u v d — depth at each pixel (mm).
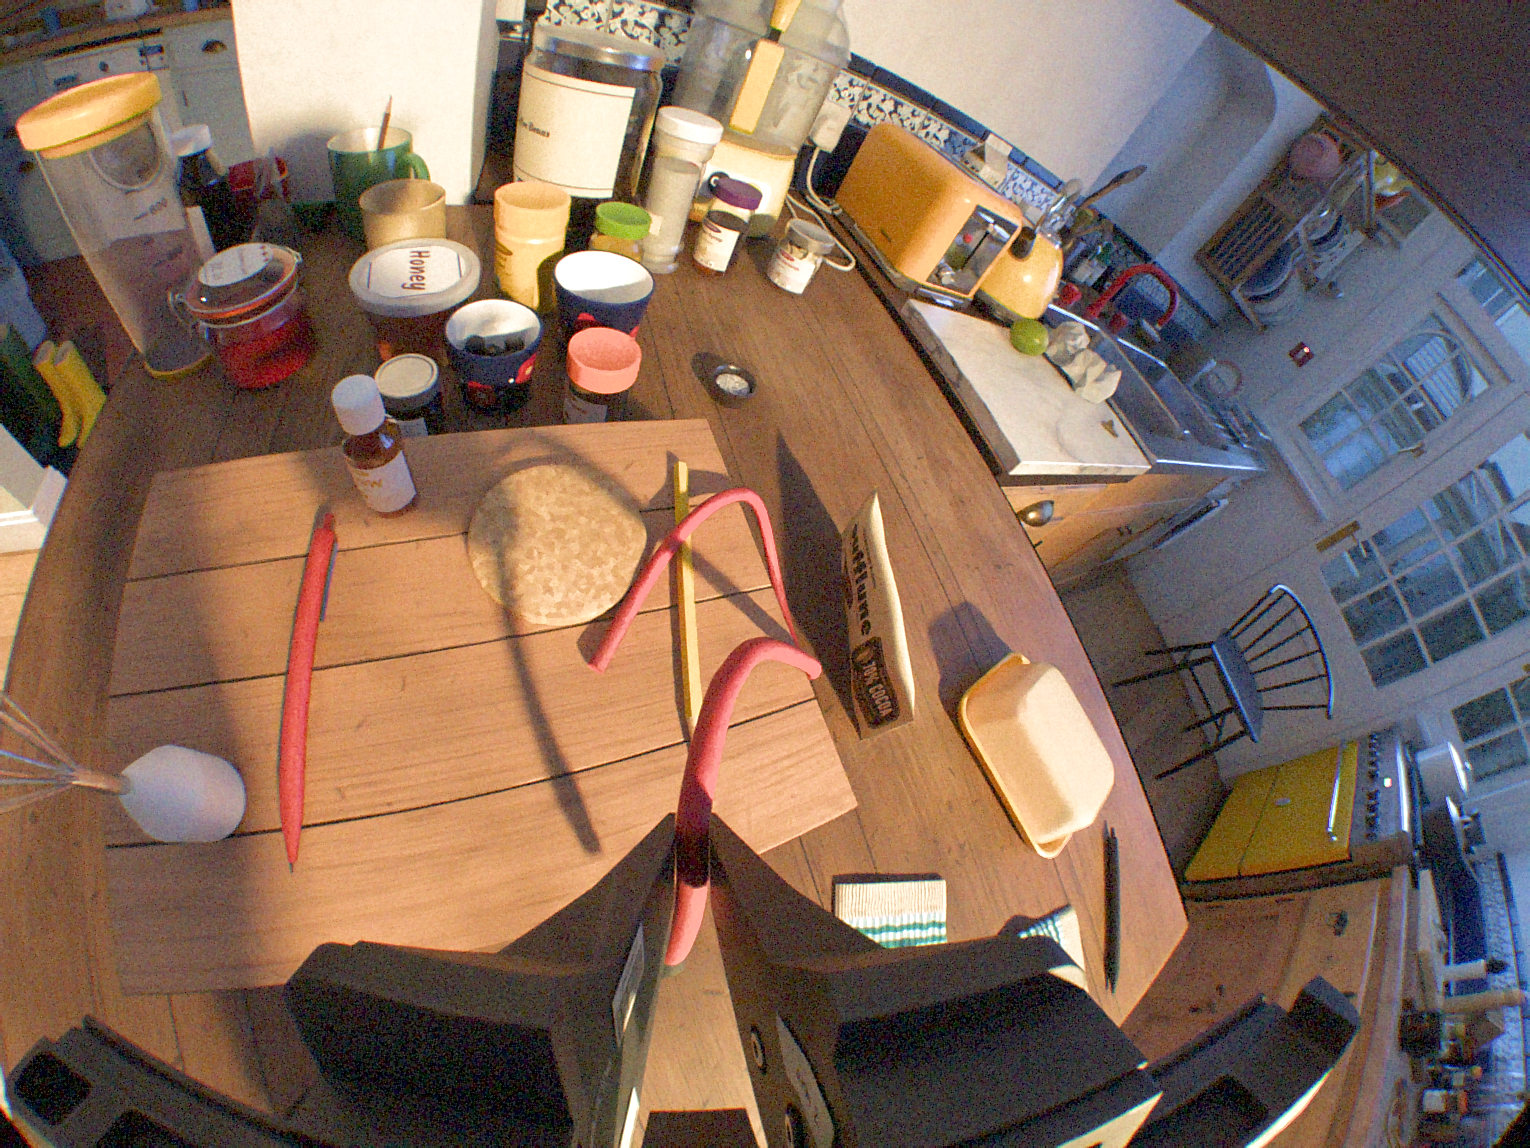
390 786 135
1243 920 907
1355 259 1046
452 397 312
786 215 716
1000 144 697
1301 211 863
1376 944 469
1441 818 579
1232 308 1583
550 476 220
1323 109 682
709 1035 175
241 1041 89
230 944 81
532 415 331
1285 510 1499
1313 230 932
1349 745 1167
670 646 206
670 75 575
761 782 189
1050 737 348
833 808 193
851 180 715
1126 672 1800
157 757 77
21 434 532
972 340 636
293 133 294
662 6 478
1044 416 600
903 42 598
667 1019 174
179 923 74
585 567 204
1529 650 565
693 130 355
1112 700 1672
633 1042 51
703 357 434
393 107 328
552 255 342
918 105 705
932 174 572
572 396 302
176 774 79
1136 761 1551
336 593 159
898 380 544
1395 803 723
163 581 123
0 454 369
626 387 302
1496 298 1899
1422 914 421
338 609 156
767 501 370
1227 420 1454
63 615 126
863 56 614
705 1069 164
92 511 156
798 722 209
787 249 518
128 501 173
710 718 107
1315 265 1112
